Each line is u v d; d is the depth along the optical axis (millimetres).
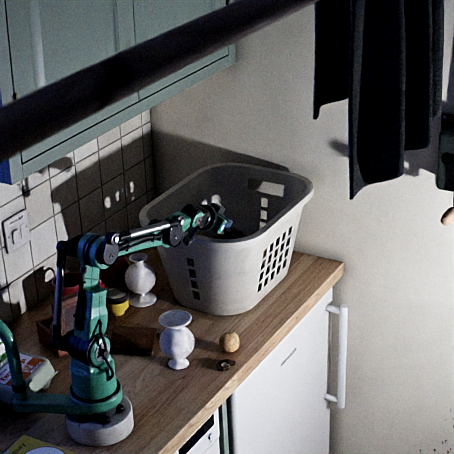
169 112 2745
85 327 1866
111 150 2636
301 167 2596
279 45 2494
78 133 2027
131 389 2108
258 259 2343
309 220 2645
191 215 2083
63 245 1845
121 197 2717
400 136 1205
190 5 2328
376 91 1172
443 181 2320
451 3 2226
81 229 2578
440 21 1293
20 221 2326
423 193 2444
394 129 1197
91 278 1880
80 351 1870
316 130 2532
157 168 2840
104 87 499
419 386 2665
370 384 2747
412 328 2607
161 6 2218
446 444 2693
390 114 1188
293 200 2585
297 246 2696
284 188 2597
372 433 2810
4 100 1797
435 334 2578
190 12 2334
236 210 2676
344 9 1152
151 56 535
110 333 2323
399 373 2683
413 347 2628
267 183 2668
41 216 2412
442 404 2649
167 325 2122
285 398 2480
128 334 2277
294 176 2574
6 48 1775
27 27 1817
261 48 2523
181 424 1991
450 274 2489
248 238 2251
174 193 2505
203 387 2114
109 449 1912
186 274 2363
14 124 443
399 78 1174
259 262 2356
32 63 1852
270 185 2666
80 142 2033
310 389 2627
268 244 2371
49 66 1903
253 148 2649
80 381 1888
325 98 1180
